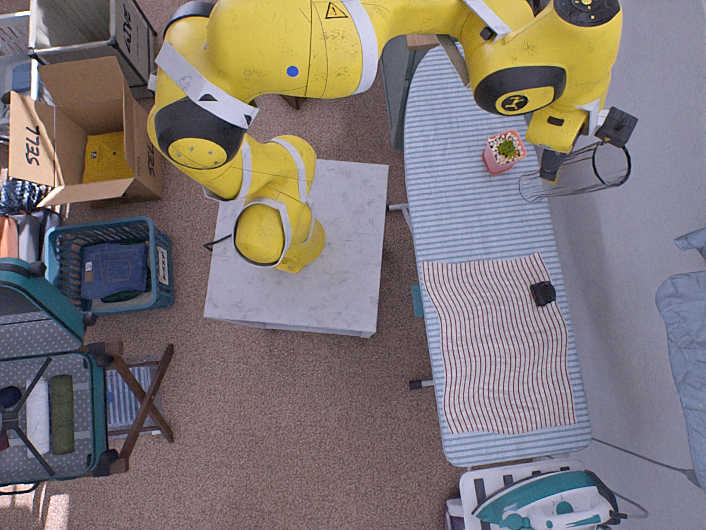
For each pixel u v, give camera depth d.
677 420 0.990
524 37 0.529
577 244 1.345
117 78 1.835
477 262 1.149
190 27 0.549
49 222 1.983
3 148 2.139
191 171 0.681
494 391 1.098
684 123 0.870
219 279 1.205
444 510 1.872
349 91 0.542
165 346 1.984
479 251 1.156
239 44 0.479
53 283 1.807
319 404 1.943
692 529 0.974
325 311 1.190
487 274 1.144
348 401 1.945
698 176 0.852
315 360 1.974
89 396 1.450
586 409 1.092
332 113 2.164
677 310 0.789
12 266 1.126
